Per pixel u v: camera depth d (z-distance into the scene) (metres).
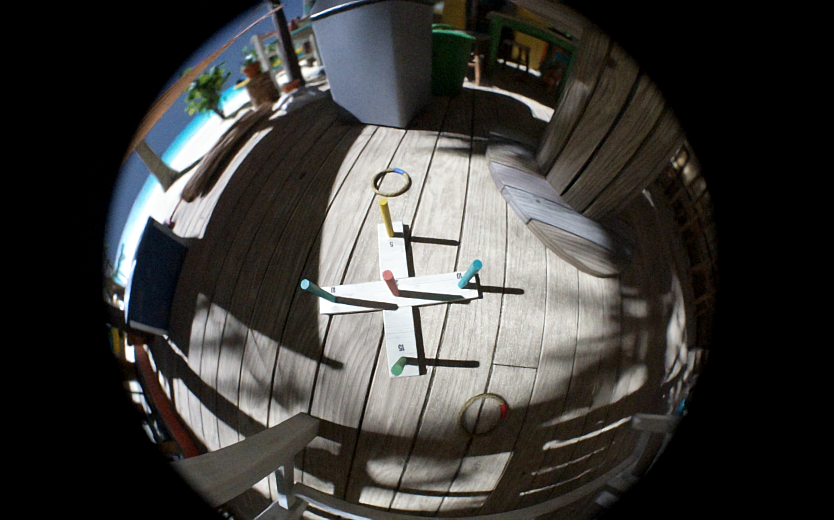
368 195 0.594
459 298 0.464
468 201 0.577
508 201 0.564
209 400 0.356
